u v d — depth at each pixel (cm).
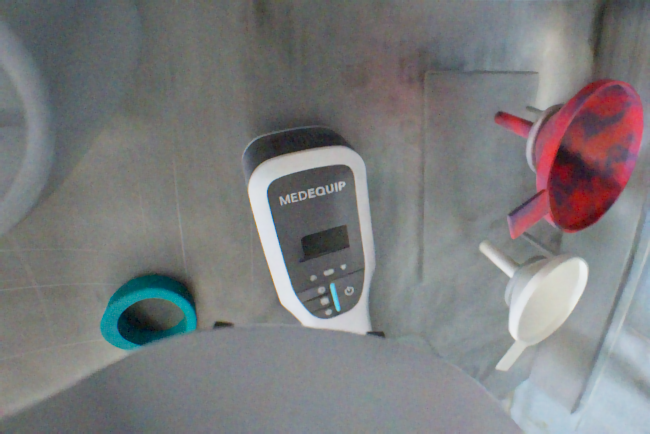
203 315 19.9
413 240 31.1
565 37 34.8
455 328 39.9
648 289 42.3
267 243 17.1
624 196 40.1
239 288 21.5
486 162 33.0
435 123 27.7
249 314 22.5
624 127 26.0
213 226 19.1
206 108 16.9
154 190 15.9
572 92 38.7
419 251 32.0
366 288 22.3
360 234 20.7
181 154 16.6
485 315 43.1
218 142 18.0
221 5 15.6
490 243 34.2
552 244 47.6
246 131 19.0
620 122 25.8
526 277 27.3
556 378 54.7
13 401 14.5
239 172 19.4
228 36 16.5
